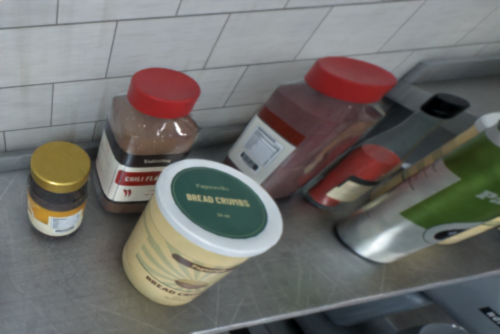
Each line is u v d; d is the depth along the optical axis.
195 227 0.229
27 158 0.465
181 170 0.273
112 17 0.331
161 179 0.265
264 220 0.233
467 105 0.290
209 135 0.500
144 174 0.347
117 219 0.412
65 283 0.348
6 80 0.369
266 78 0.443
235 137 0.517
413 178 0.317
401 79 0.498
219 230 0.227
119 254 0.374
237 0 0.341
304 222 0.407
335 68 0.323
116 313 0.324
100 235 0.394
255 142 0.407
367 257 0.365
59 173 0.311
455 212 0.287
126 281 0.349
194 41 0.372
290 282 0.347
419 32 0.425
